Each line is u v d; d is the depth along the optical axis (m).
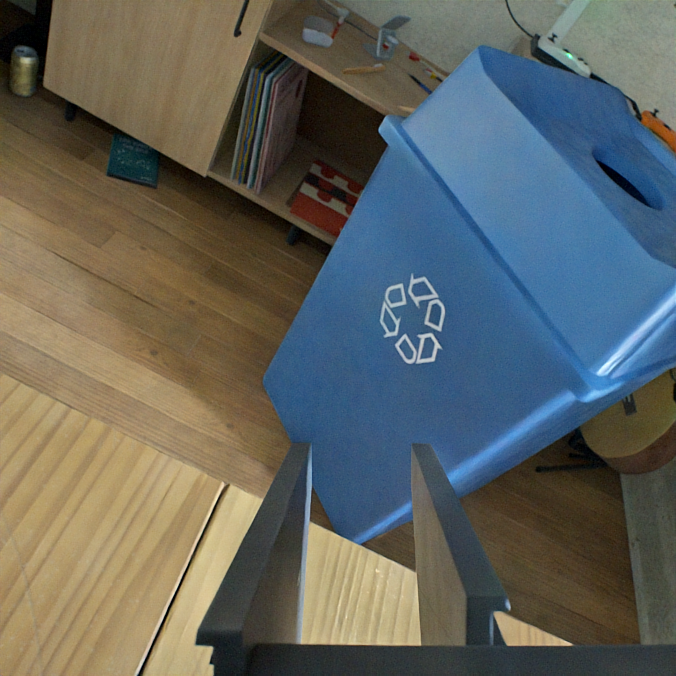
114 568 0.295
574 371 0.686
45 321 1.196
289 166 1.752
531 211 0.734
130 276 1.372
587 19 1.539
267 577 0.072
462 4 1.586
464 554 0.074
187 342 1.332
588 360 0.692
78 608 0.276
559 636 1.301
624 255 0.658
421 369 0.919
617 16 1.518
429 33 1.654
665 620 1.383
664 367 0.796
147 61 1.377
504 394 0.795
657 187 0.890
